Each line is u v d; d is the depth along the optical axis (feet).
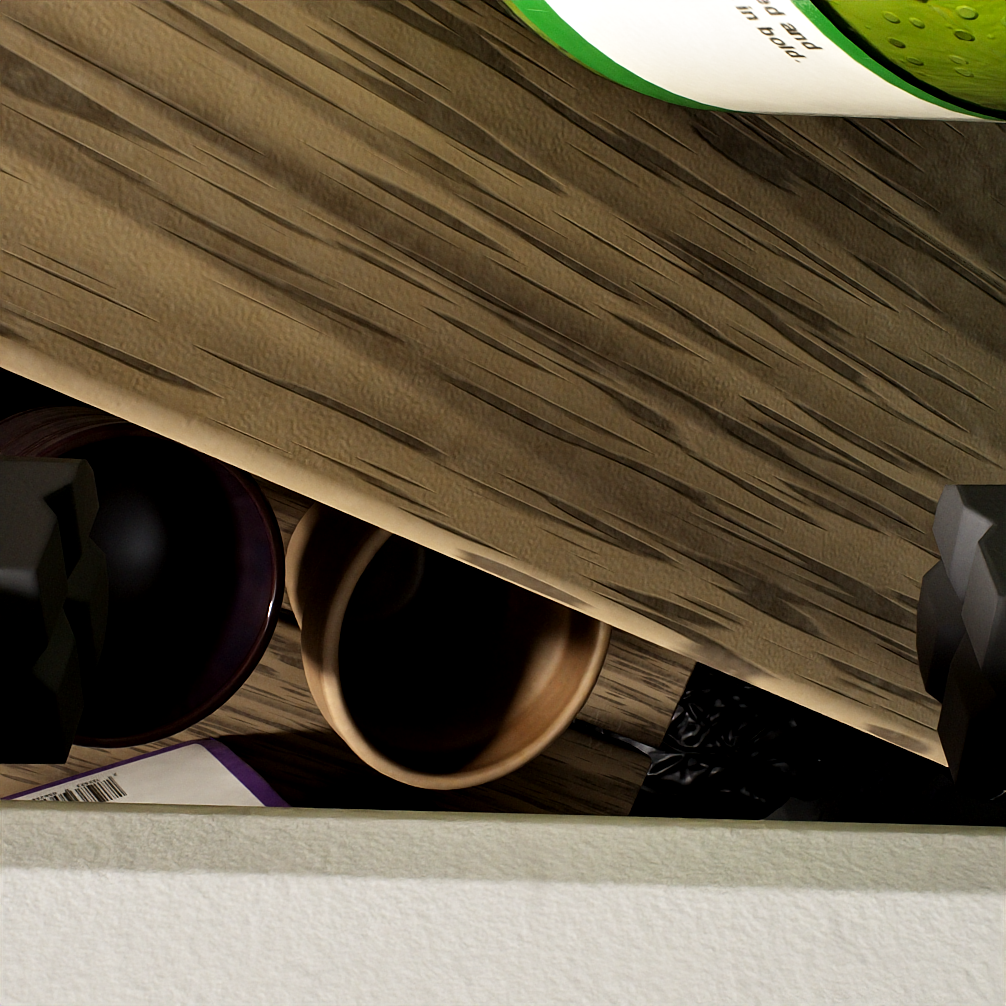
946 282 0.712
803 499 0.700
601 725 2.463
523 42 0.593
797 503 0.699
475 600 2.174
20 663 0.397
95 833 0.275
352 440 0.594
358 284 0.583
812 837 0.279
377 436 0.599
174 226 0.547
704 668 4.627
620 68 0.558
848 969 0.253
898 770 4.241
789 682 0.719
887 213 0.689
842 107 0.510
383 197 0.580
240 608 1.688
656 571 0.671
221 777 2.030
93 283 0.538
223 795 1.983
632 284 0.637
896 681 0.748
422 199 0.587
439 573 2.221
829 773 4.880
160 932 0.256
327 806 2.227
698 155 0.639
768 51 0.476
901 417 0.716
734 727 4.658
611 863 0.271
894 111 0.496
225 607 1.708
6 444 1.625
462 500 0.621
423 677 2.136
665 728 2.520
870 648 0.736
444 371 0.606
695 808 4.956
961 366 0.727
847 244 0.682
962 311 0.720
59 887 0.263
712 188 0.645
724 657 0.699
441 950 0.254
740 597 0.695
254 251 0.562
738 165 0.648
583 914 0.260
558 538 0.645
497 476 0.626
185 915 0.259
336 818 0.280
